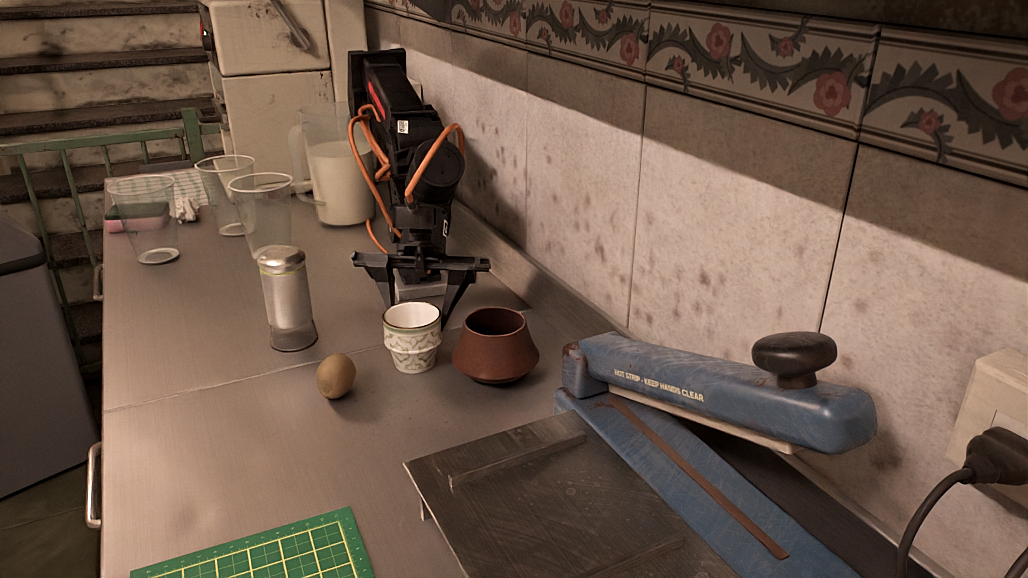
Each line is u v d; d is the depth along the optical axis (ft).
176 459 2.354
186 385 2.741
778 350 1.522
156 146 9.444
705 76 2.054
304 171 4.724
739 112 1.980
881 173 1.627
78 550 5.675
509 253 3.414
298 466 2.326
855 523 1.835
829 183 1.760
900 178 1.587
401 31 4.288
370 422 2.537
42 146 6.615
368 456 2.372
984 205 1.436
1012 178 1.368
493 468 1.998
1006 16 1.330
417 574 1.935
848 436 1.445
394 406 2.624
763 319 2.057
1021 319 1.416
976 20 1.378
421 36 4.012
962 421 1.436
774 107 1.852
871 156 1.641
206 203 4.581
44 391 6.119
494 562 1.721
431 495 1.926
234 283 3.543
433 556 1.991
